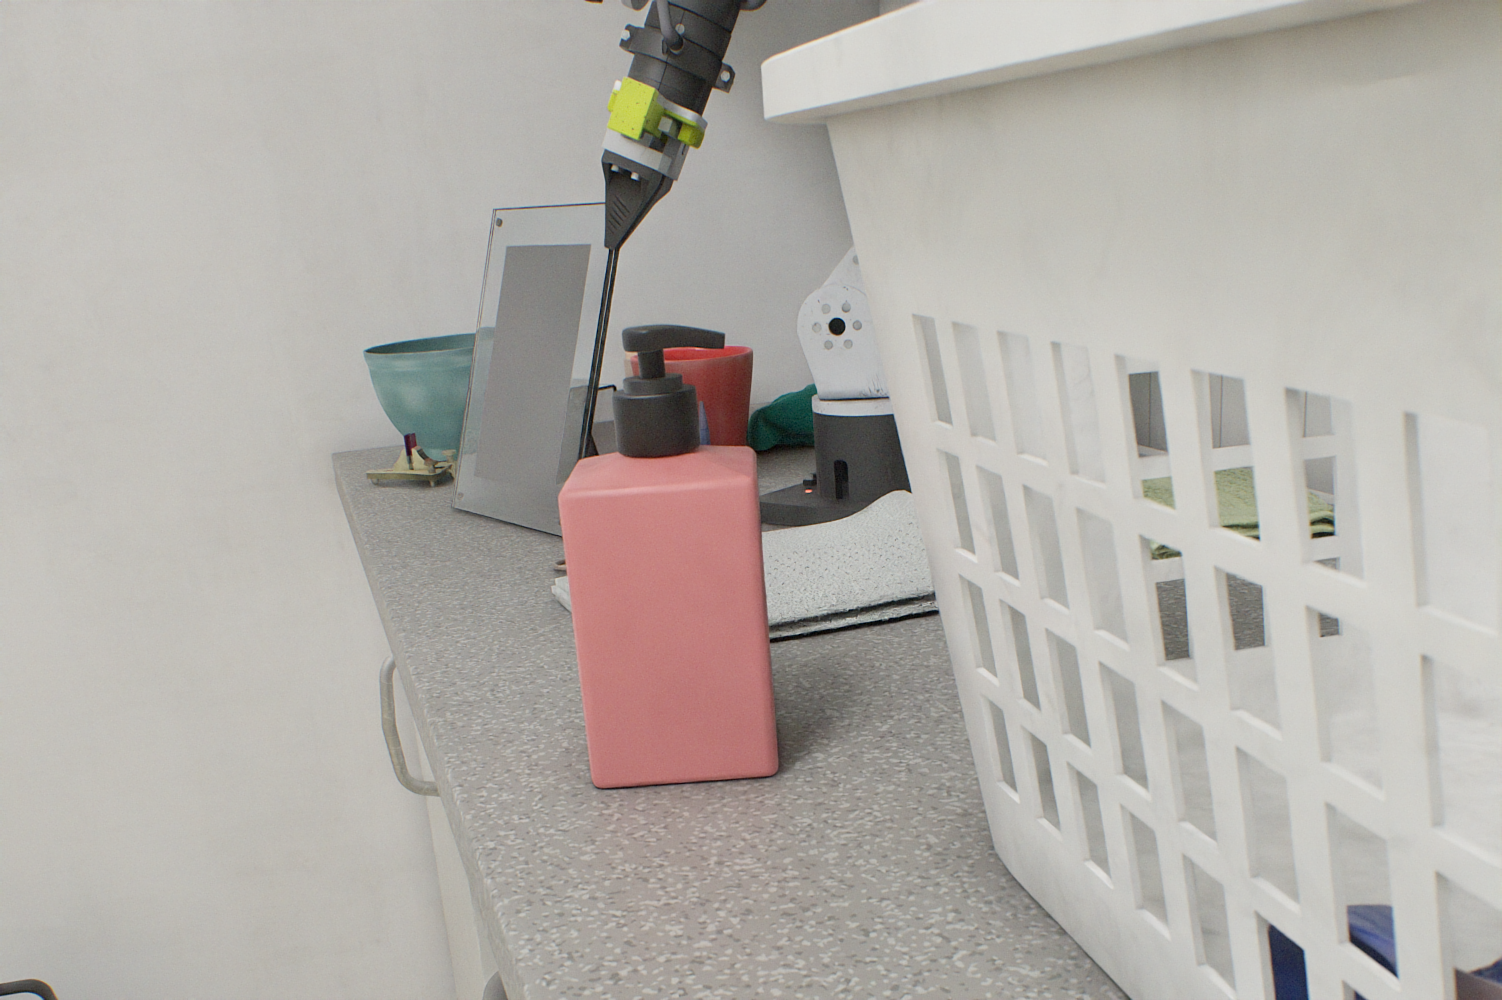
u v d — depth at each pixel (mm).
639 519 603
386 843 1737
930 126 403
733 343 1691
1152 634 361
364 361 1579
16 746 1585
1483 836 532
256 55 1468
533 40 1539
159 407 1532
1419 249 228
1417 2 213
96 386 1509
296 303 1543
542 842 596
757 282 1679
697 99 1038
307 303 1546
